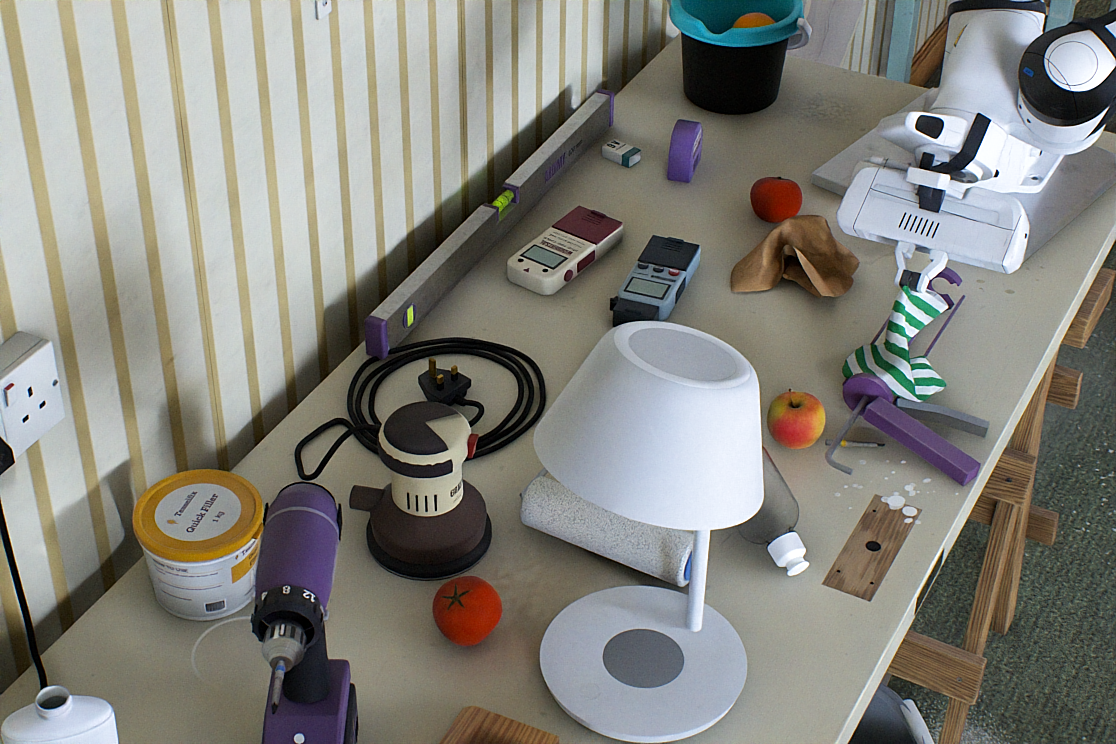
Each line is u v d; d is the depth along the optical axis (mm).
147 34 1699
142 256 1790
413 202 2249
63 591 1833
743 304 2209
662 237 2275
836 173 2406
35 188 1622
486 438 2009
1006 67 2020
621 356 1517
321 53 1970
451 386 2051
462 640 1743
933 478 1955
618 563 1857
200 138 1819
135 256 1780
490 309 2206
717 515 1514
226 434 2020
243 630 1789
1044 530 2719
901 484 1948
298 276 2059
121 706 1713
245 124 1882
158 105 1744
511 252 2302
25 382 1627
